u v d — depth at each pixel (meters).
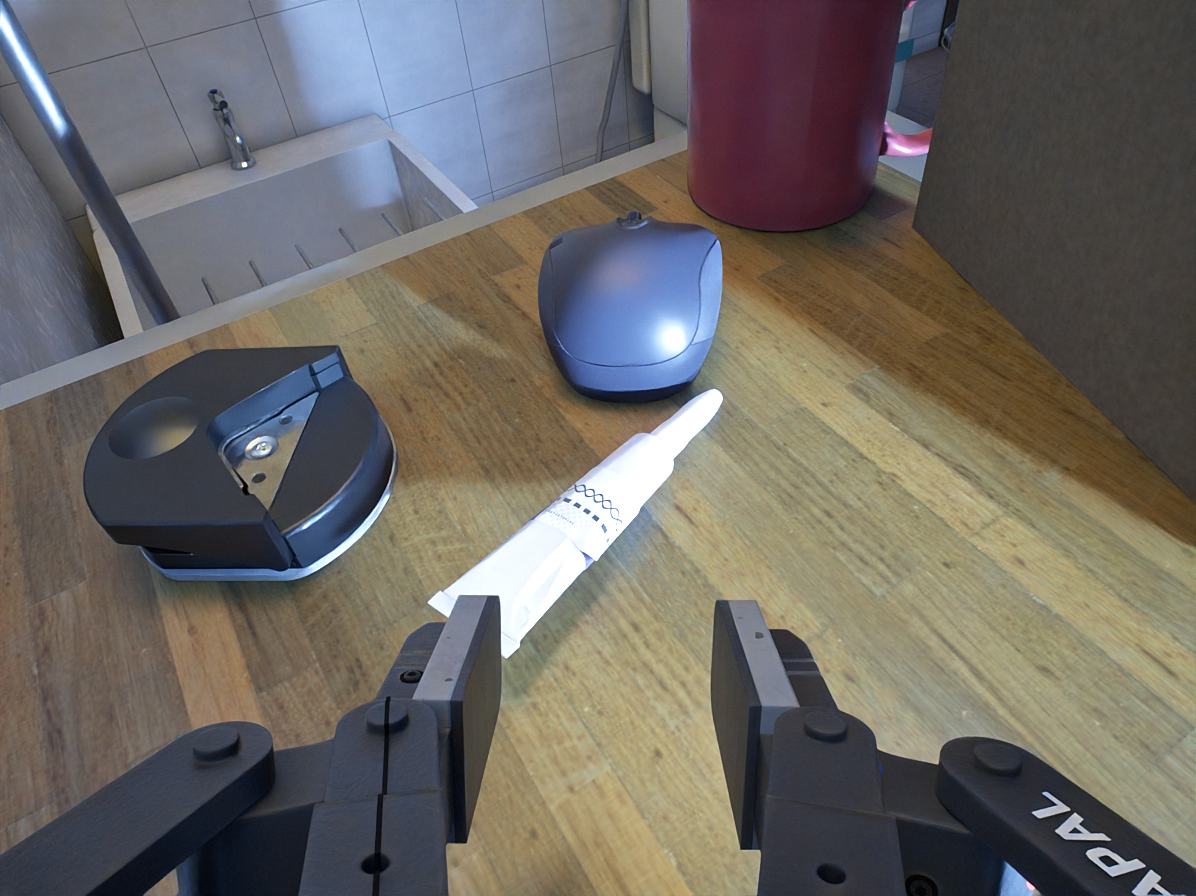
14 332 0.823
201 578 0.236
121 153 1.548
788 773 0.092
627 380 0.266
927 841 0.092
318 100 1.679
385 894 0.067
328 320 0.322
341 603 0.228
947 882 0.092
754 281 0.317
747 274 0.321
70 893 0.073
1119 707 0.190
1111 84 0.221
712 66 0.306
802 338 0.291
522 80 1.887
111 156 1.542
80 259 1.504
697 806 0.182
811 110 0.301
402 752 0.095
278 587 0.233
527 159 2.015
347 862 0.071
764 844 0.074
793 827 0.076
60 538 0.253
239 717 0.206
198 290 1.637
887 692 0.197
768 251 0.331
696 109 0.327
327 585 0.232
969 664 0.200
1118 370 0.244
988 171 0.279
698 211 0.356
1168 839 0.170
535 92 1.922
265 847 0.093
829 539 0.230
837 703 0.196
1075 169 0.241
